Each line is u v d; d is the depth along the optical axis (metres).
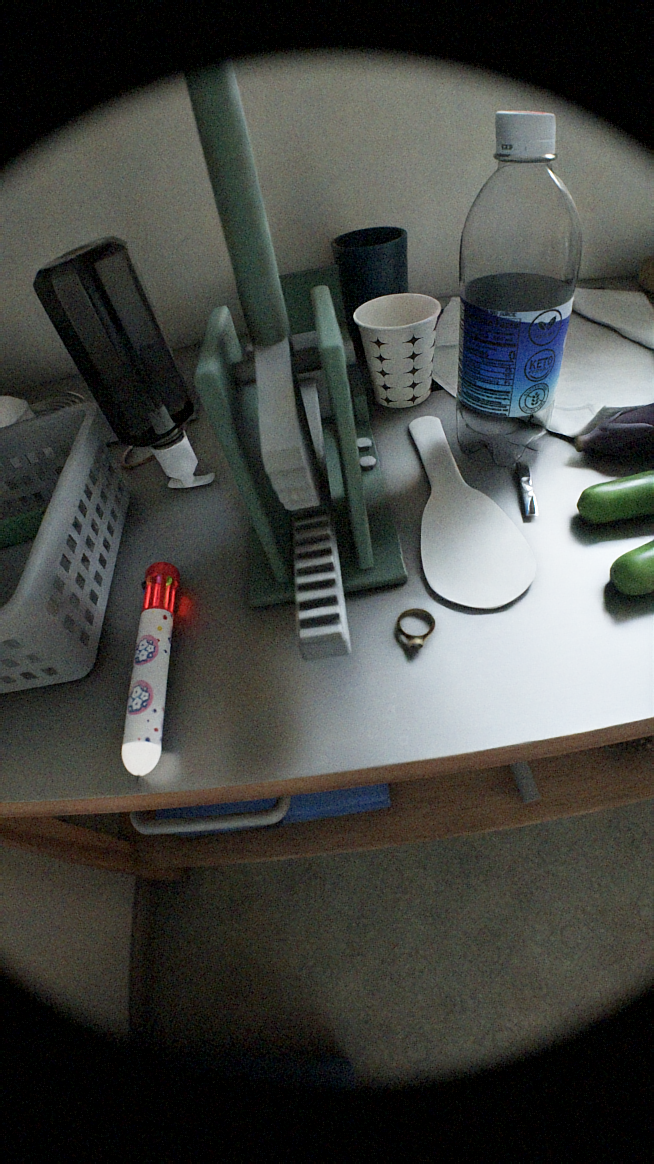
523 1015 0.660
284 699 0.253
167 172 0.434
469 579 0.281
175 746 0.245
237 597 0.304
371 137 0.428
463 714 0.233
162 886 0.883
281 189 0.461
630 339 0.435
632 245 0.523
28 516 0.355
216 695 0.261
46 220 0.449
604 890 0.764
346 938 0.787
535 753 0.233
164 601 0.289
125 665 0.283
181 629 0.295
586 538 0.292
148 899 0.856
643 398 0.375
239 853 0.714
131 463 0.426
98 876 0.736
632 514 0.285
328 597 0.223
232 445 0.212
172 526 0.360
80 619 0.276
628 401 0.375
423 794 0.732
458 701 0.238
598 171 0.454
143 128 0.395
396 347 0.365
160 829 0.303
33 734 0.261
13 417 0.385
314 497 0.219
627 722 0.217
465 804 0.712
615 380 0.397
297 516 0.267
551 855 0.820
